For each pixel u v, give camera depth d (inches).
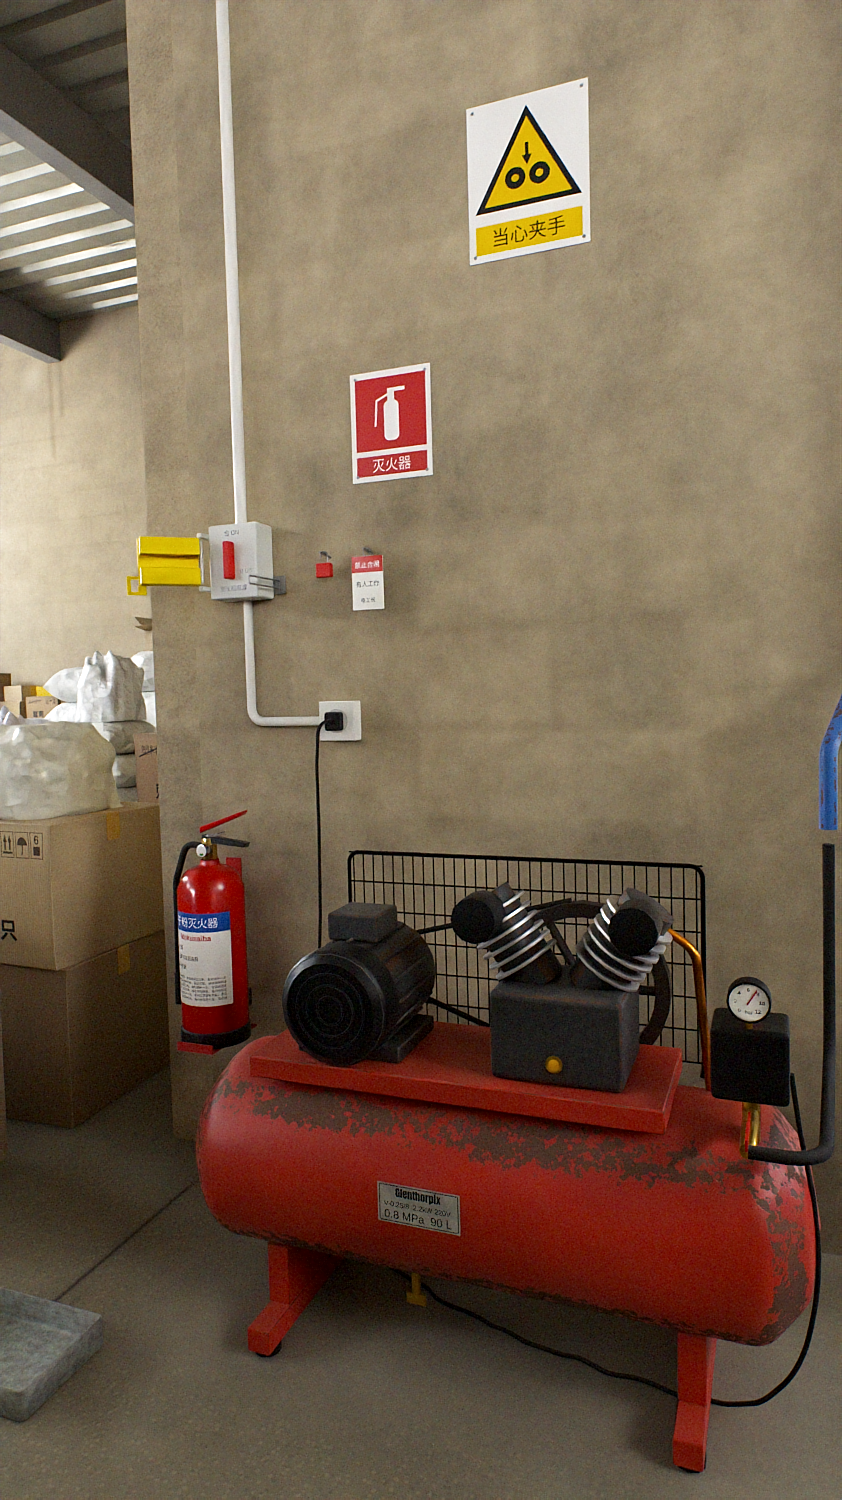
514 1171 52.81
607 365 69.79
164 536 84.98
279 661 81.44
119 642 266.13
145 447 85.15
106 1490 49.35
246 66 79.14
